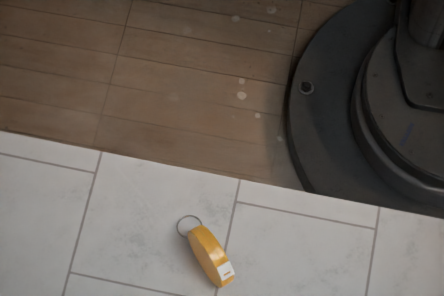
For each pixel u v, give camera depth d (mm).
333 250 810
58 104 1733
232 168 1692
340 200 828
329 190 1628
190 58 1779
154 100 1741
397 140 1565
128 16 1812
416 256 809
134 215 817
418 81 1592
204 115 1732
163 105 1738
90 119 1722
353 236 815
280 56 1786
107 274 796
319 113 1686
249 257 805
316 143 1663
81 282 792
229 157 1700
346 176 1639
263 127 1726
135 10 1817
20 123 1715
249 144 1712
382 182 1637
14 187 824
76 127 1715
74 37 1790
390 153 1577
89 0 1824
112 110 1731
